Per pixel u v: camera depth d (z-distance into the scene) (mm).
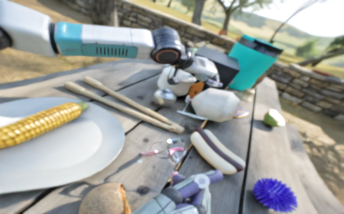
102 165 305
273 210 361
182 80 566
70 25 337
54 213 244
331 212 811
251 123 680
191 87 593
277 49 772
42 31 305
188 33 3705
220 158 383
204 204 173
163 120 481
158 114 489
